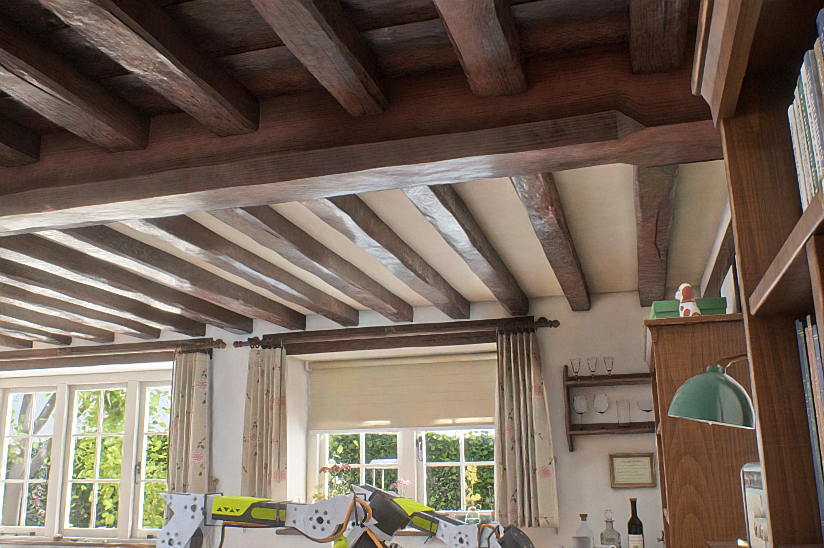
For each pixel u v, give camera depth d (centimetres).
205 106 181.7
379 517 117.7
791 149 78.3
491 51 158.8
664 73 169.1
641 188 238.8
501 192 267.7
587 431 394.1
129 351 488.1
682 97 166.7
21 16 158.3
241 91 188.3
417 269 340.4
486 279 350.7
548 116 174.3
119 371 532.1
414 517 151.2
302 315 466.8
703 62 78.6
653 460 394.8
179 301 402.5
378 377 479.4
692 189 266.6
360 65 166.7
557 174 251.1
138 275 370.3
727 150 80.1
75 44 169.4
